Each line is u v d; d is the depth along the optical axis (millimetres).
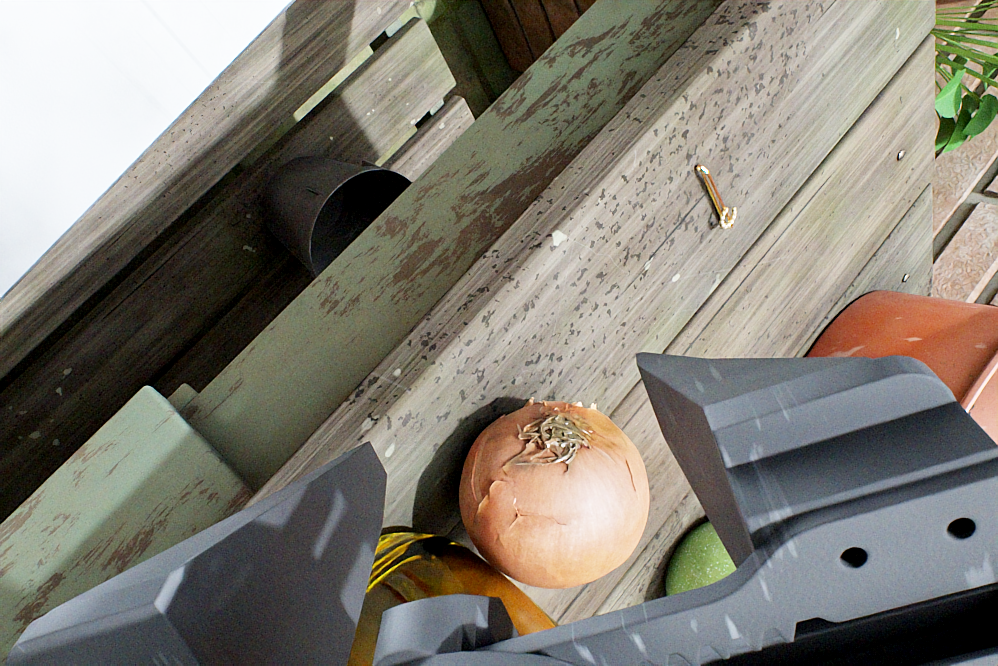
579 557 314
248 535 147
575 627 107
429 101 936
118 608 125
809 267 515
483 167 463
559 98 475
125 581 134
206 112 773
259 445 399
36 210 206
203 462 375
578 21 515
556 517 310
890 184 549
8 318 725
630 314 405
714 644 105
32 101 196
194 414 429
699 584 508
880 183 538
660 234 396
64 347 769
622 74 467
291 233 793
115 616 124
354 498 182
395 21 893
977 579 99
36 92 196
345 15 829
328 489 174
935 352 510
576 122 457
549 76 492
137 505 374
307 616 156
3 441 762
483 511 320
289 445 392
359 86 869
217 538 143
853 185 513
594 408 350
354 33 843
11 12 187
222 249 835
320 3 807
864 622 106
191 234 808
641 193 375
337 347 420
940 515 96
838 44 440
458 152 480
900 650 106
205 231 816
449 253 431
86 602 130
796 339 541
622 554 324
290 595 153
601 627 105
